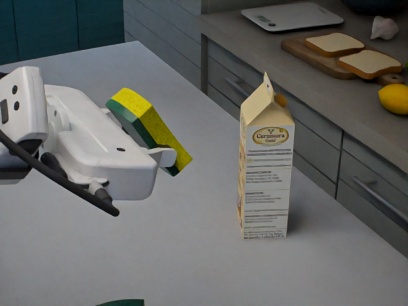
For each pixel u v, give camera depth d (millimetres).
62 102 709
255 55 1587
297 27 1701
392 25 1644
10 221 1180
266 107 1027
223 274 1063
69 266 1076
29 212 1204
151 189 622
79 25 3317
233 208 1221
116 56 1848
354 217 1198
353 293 1024
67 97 727
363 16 1837
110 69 1769
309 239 1142
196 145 1420
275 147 1061
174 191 1268
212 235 1151
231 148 1410
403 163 1200
